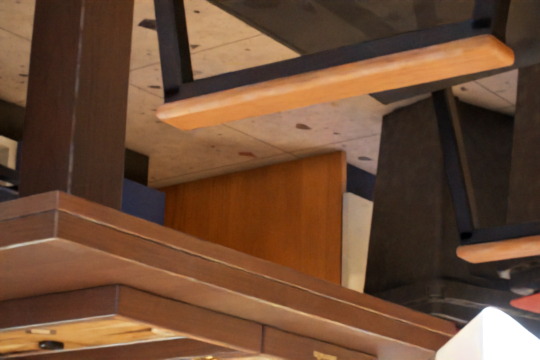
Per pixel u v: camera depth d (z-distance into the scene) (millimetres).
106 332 1629
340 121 3204
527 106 2691
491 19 1080
